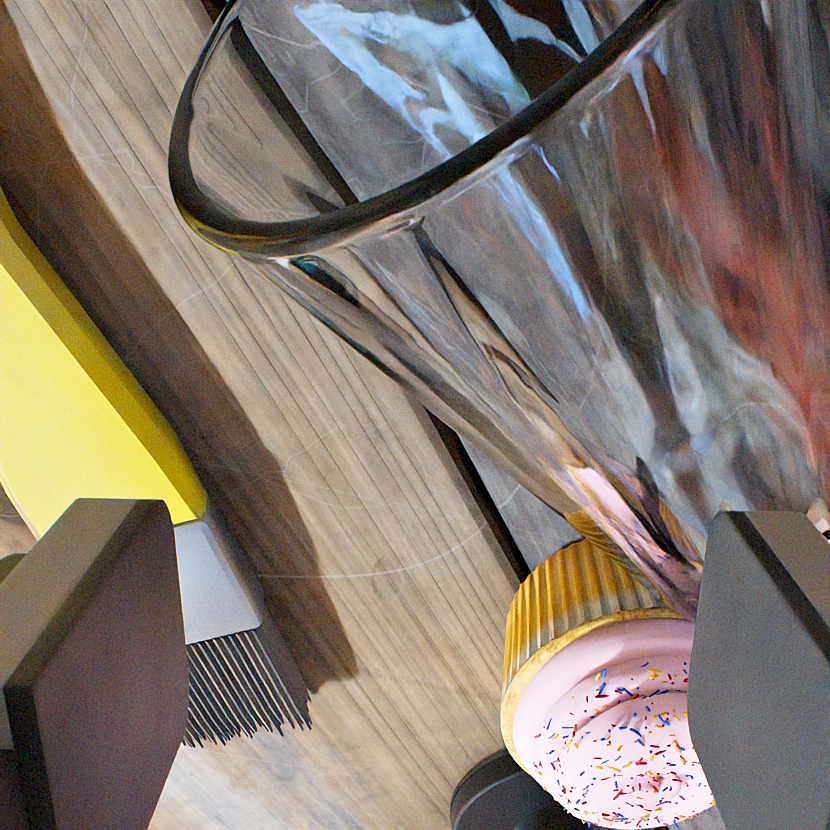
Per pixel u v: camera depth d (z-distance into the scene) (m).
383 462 0.235
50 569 0.078
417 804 0.322
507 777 0.300
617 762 0.226
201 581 0.239
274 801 0.316
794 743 0.075
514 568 0.261
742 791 0.087
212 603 0.244
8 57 0.174
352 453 0.232
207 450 0.229
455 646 0.276
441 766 0.310
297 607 0.263
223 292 0.205
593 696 0.227
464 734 0.301
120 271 0.200
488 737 0.302
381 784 0.314
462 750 0.306
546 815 0.309
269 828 0.325
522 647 0.246
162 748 0.094
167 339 0.211
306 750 0.301
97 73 0.177
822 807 0.070
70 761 0.070
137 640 0.086
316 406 0.224
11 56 0.174
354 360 0.217
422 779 0.314
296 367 0.217
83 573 0.078
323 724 0.294
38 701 0.064
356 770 0.309
